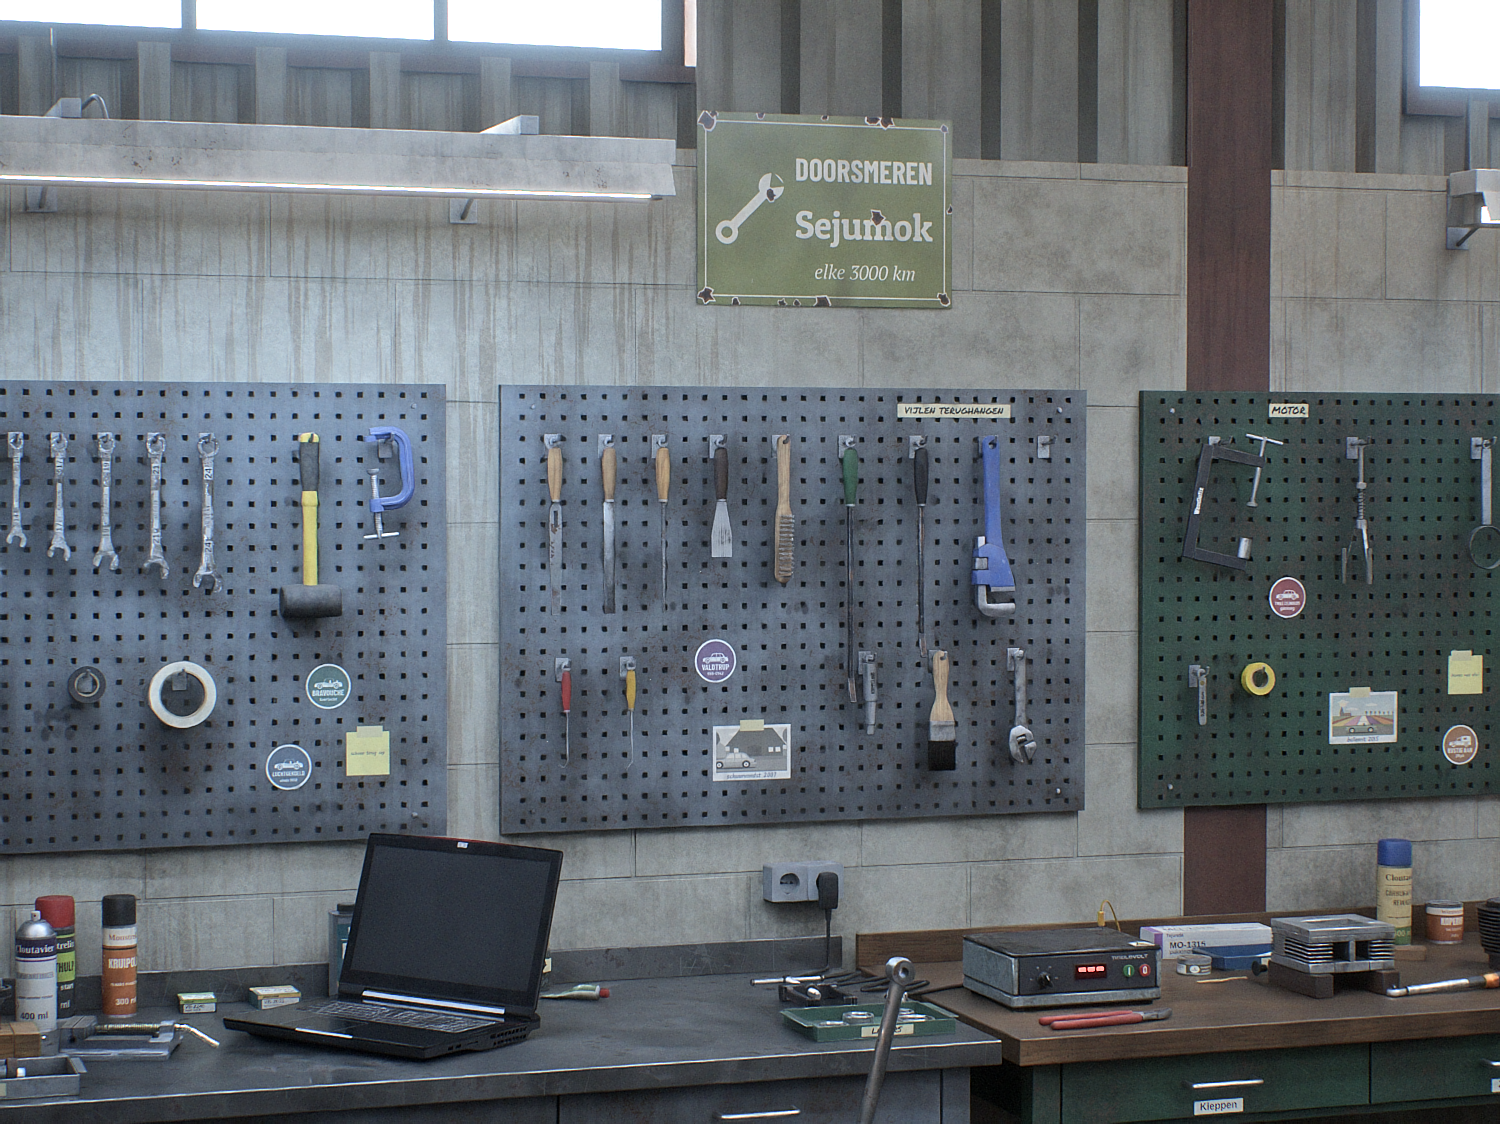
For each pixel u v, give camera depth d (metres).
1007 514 5.689
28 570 5.133
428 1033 4.777
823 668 5.602
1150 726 5.799
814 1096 4.824
